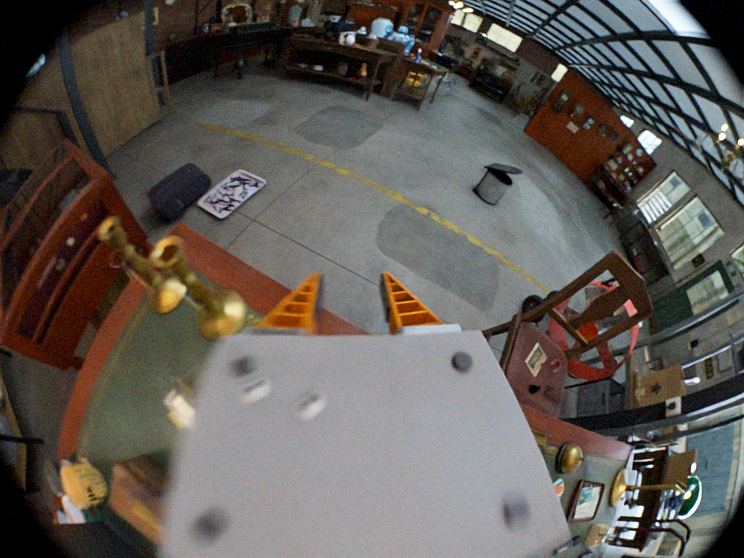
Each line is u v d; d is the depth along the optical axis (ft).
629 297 1.941
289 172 5.184
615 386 4.278
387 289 0.411
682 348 5.464
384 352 0.213
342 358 0.203
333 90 8.453
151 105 4.226
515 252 6.163
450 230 5.694
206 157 4.781
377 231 5.024
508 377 2.669
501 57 18.251
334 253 4.504
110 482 0.419
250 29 5.128
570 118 11.651
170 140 4.771
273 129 5.927
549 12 5.105
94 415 0.568
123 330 0.887
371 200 5.412
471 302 4.890
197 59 7.069
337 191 5.267
